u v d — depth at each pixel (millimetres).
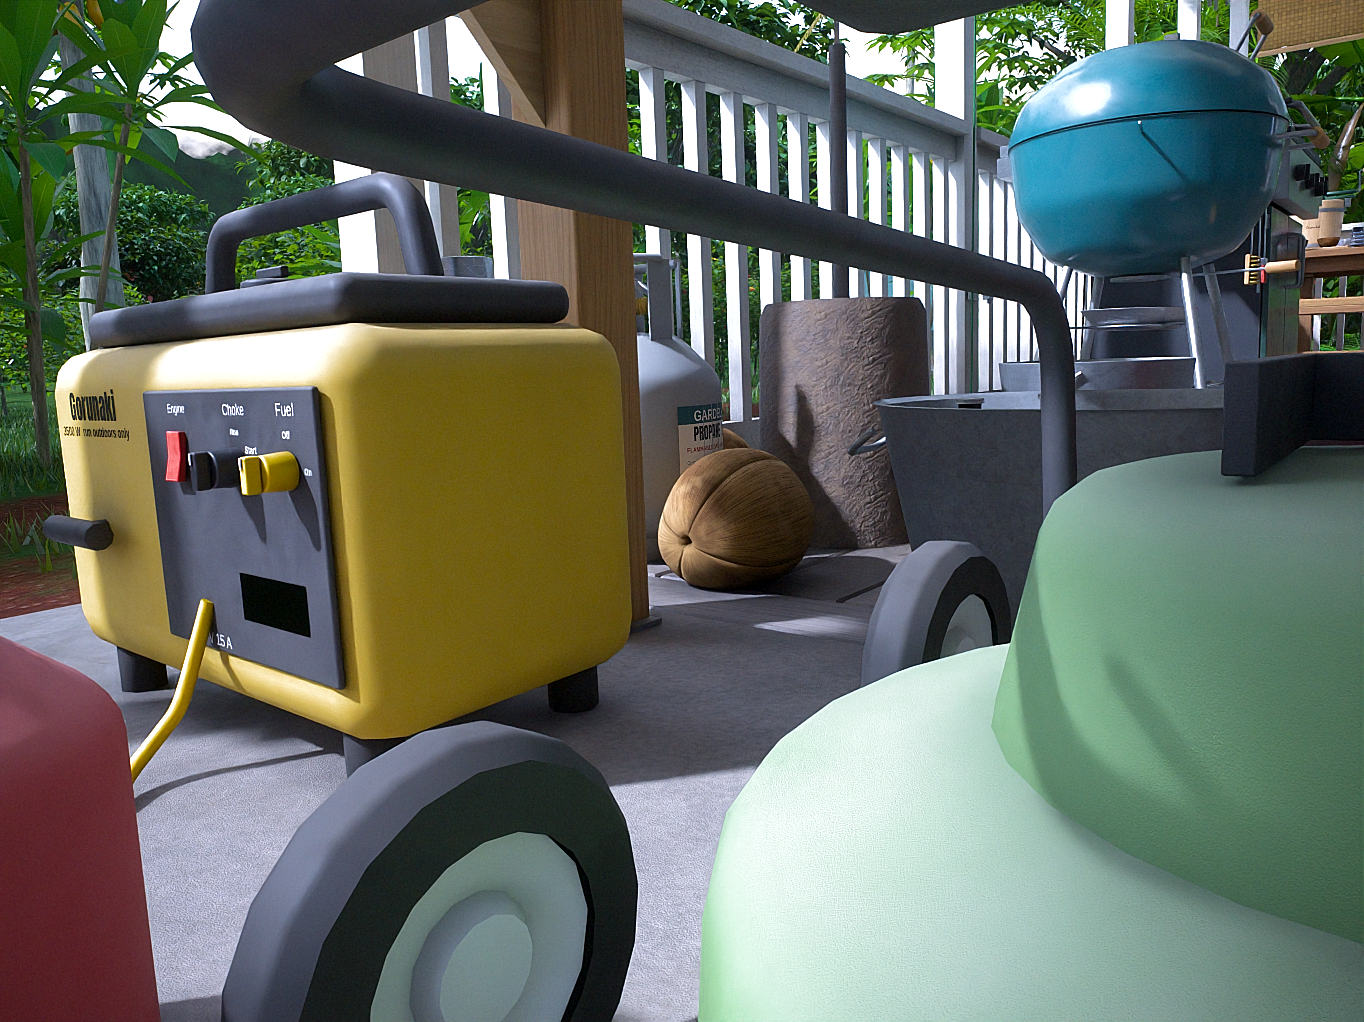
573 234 1008
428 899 328
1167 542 273
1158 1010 217
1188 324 2040
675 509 1249
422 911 327
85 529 813
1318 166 3299
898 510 1524
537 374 729
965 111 2853
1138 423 916
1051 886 262
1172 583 264
